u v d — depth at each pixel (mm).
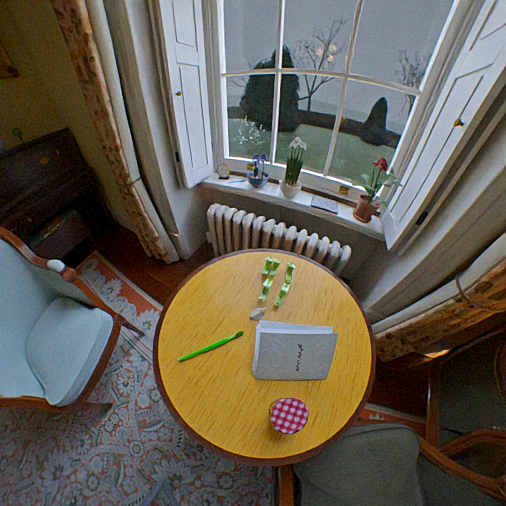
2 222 591
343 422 225
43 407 275
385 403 552
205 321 419
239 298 468
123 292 1120
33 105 652
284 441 215
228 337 385
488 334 250
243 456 197
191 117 698
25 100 580
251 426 243
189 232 1254
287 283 501
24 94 550
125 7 209
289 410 221
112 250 1449
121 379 699
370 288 779
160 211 1053
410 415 461
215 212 998
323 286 488
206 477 392
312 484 203
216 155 1031
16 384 252
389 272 631
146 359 805
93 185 1198
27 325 460
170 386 299
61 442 367
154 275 1243
